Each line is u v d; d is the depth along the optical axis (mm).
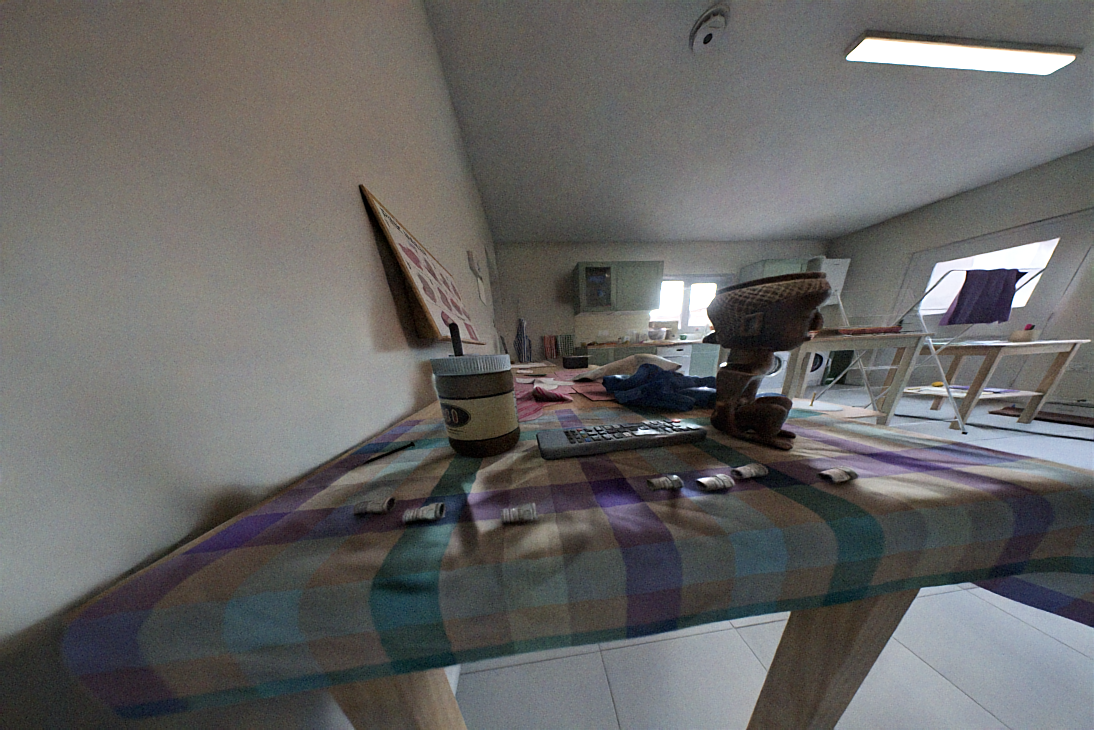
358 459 227
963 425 1456
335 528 135
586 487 164
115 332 127
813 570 121
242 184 196
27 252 106
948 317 1226
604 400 422
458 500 156
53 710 101
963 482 147
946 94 1239
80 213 120
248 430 181
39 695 99
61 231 115
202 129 174
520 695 444
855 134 1460
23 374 103
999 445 1299
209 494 156
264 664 100
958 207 2169
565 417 332
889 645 490
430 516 134
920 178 1911
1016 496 136
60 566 106
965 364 2253
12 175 105
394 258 431
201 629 94
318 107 289
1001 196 1974
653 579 111
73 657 91
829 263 2852
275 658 100
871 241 2717
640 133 1382
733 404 213
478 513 143
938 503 132
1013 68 1097
